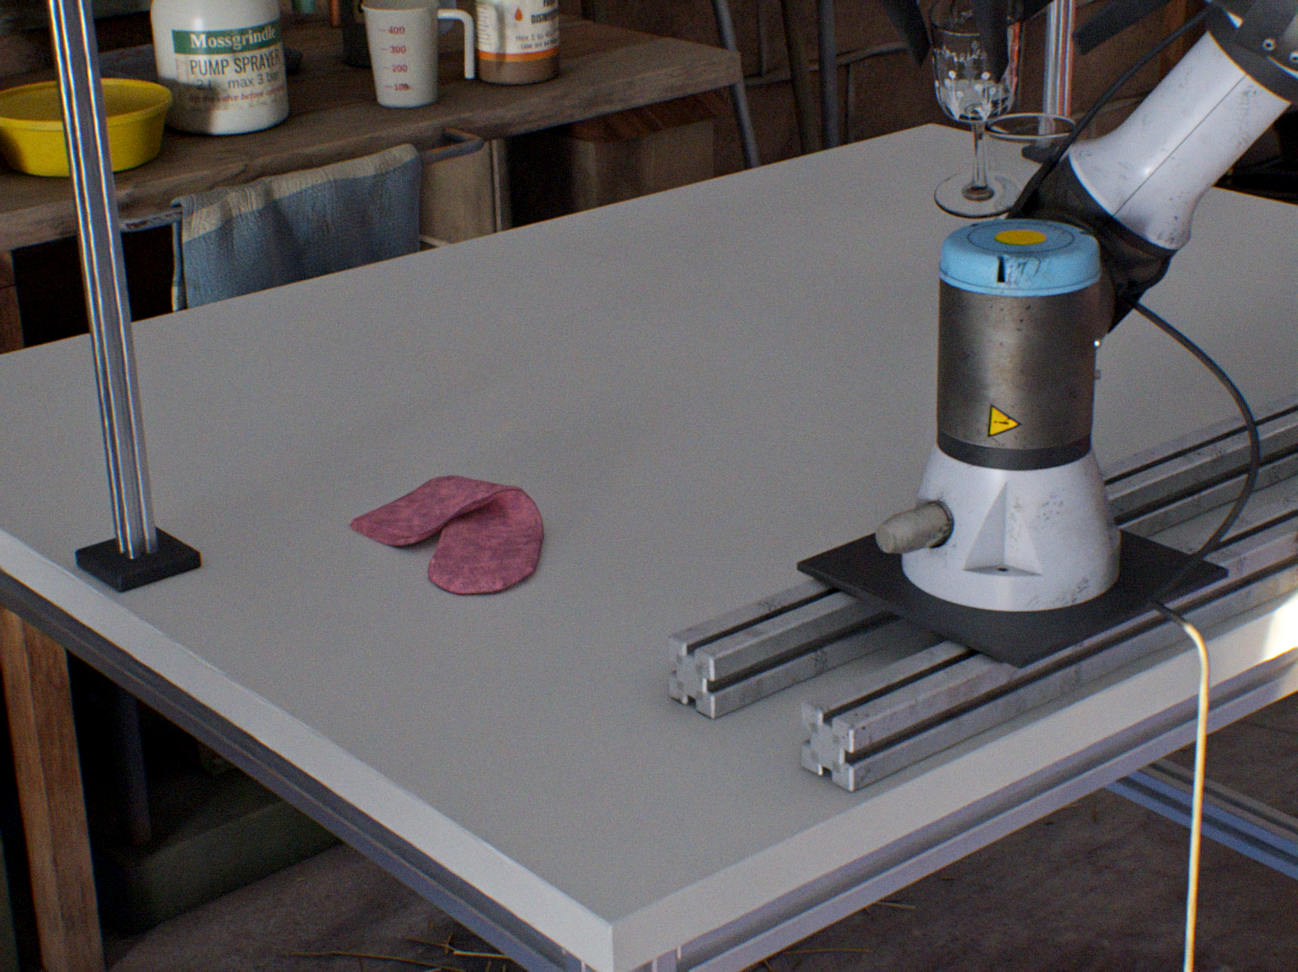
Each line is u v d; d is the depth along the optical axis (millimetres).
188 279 2391
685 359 1943
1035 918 2721
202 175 2459
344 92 2769
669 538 1609
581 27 3072
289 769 1450
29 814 2606
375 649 1466
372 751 1347
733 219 2314
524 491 1632
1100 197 1421
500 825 1268
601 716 1377
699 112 2918
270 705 1405
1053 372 1352
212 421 1841
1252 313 2007
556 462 1743
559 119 2751
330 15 3101
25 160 2442
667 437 1783
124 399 1543
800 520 1631
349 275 2180
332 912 2773
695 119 2916
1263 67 1364
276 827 2834
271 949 2708
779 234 2263
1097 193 1421
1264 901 2745
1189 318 2000
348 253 2491
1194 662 1439
